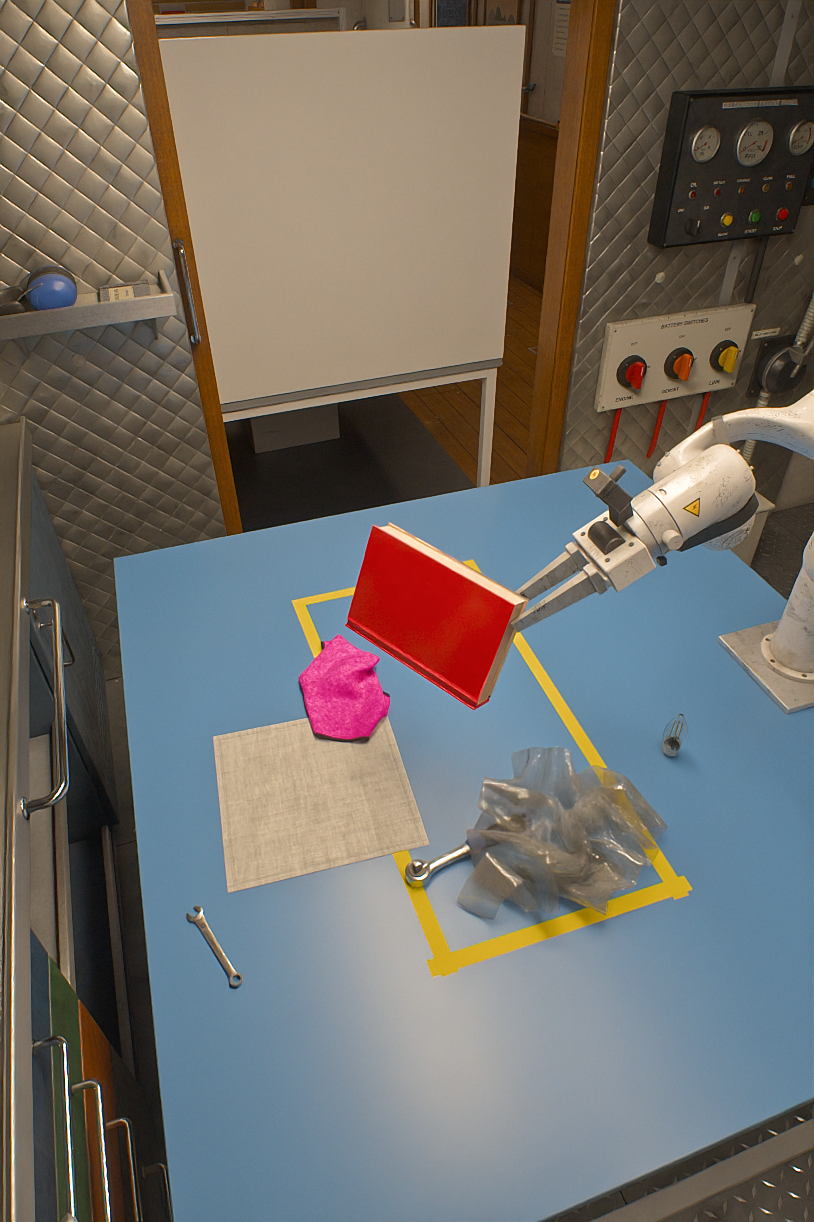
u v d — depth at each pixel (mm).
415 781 1164
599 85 1816
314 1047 878
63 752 1053
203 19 2855
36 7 1370
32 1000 897
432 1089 843
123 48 1453
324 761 1194
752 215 2077
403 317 2245
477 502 1755
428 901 1015
